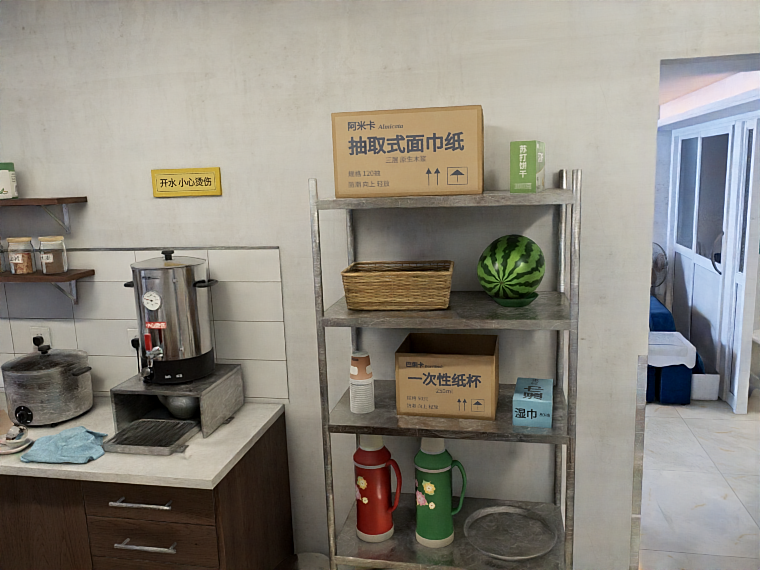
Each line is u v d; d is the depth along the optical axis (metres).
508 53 1.959
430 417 1.871
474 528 2.043
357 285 1.830
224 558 1.847
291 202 2.189
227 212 2.244
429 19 1.987
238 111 2.166
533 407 1.764
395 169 1.726
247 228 2.240
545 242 2.043
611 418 2.107
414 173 1.719
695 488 3.305
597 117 1.942
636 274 2.006
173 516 1.856
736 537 2.862
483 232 2.077
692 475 3.444
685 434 3.967
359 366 1.898
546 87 1.955
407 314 1.788
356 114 1.719
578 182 1.582
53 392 2.168
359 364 1.898
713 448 3.759
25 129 2.342
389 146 1.717
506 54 1.961
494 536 1.994
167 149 2.244
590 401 2.111
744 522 2.979
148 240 2.326
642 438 2.098
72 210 2.366
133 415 2.194
